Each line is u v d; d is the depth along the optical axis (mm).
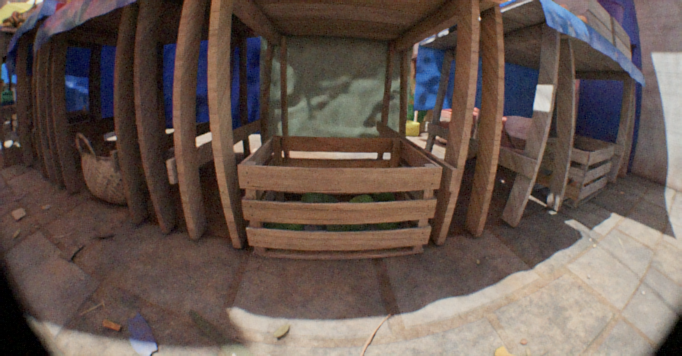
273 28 965
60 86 349
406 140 811
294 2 696
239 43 1096
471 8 451
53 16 221
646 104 642
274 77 1253
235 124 1319
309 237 463
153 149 440
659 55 459
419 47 1333
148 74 416
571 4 574
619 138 702
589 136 1277
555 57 500
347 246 477
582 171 579
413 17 802
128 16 358
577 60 868
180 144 419
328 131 1350
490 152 519
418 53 1348
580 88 1364
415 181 470
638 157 705
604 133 1106
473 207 577
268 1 672
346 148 763
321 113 1318
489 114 524
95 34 524
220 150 433
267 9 750
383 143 775
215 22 393
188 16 382
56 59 306
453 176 486
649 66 578
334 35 1178
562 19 414
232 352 195
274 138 704
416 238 495
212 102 417
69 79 826
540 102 559
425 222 502
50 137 328
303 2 699
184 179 431
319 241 467
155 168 441
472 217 576
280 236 455
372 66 1298
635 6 580
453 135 530
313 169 441
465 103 486
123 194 486
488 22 491
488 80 521
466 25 478
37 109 303
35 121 291
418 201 479
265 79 1143
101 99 1135
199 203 492
